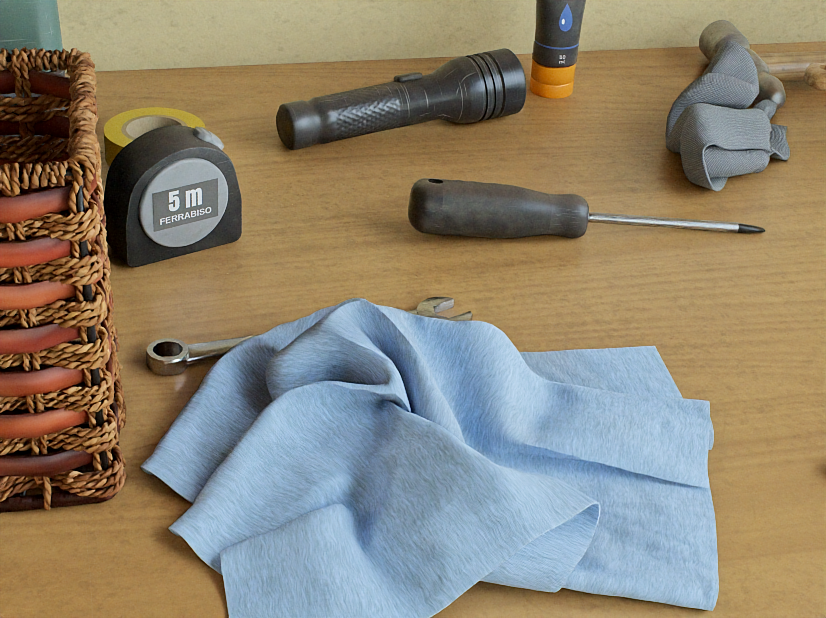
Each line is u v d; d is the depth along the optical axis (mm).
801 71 1116
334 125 993
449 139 1026
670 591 655
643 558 680
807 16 1199
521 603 657
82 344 656
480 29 1143
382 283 869
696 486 728
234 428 743
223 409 750
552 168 999
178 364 780
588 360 811
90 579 655
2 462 671
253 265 877
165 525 687
